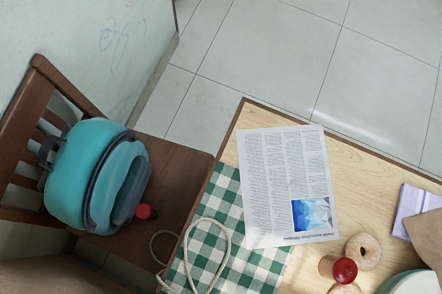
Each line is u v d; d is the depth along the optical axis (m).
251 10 1.794
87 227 0.760
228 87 1.666
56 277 1.030
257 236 0.746
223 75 1.684
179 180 1.097
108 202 0.839
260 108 0.837
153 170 1.105
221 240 0.745
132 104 1.495
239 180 0.784
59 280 1.016
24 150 0.787
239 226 0.753
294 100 1.651
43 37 0.752
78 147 0.694
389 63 1.719
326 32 1.764
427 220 0.736
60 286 0.967
